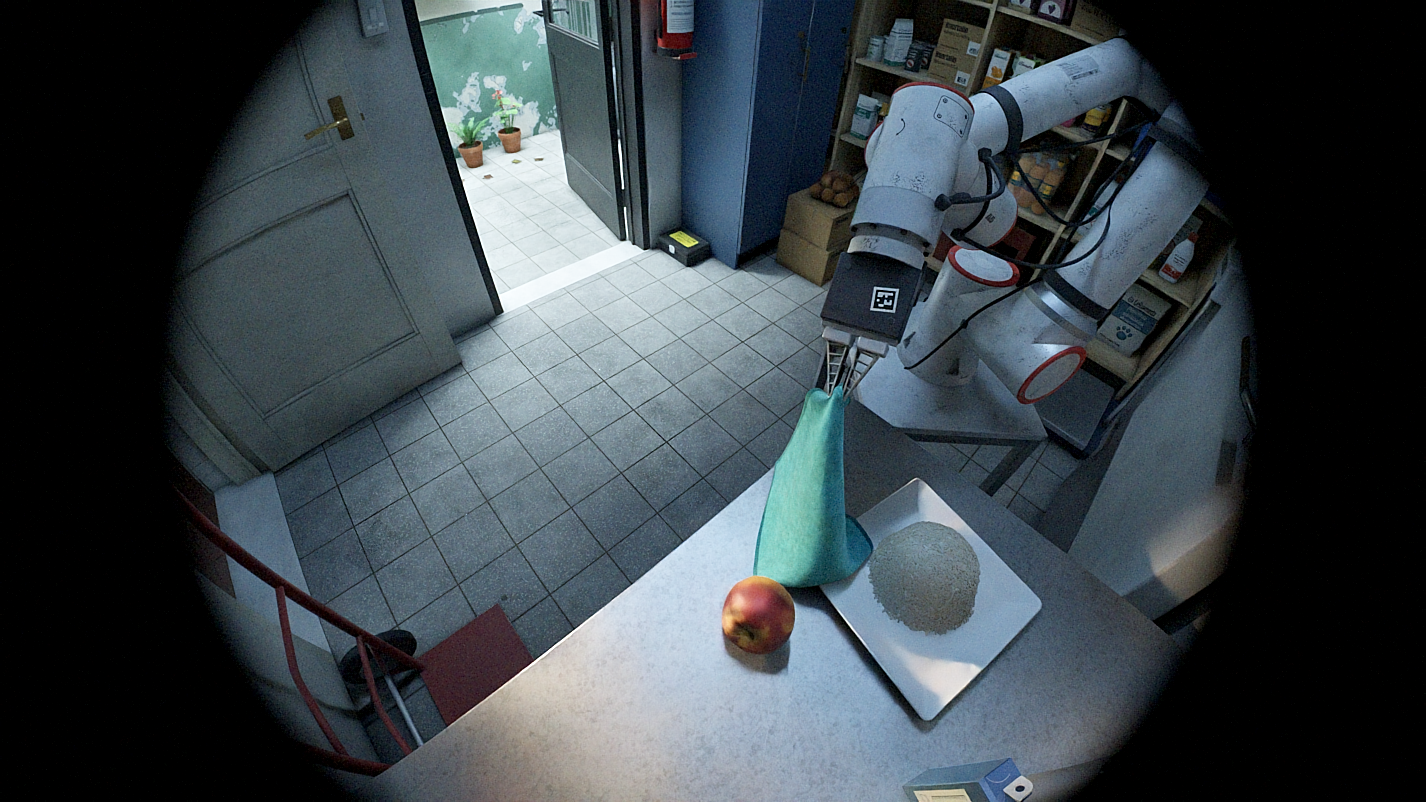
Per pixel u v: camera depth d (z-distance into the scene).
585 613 1.320
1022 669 0.456
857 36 2.017
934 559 0.463
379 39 1.238
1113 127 1.480
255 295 1.238
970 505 0.589
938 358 0.815
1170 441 0.879
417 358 1.775
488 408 1.798
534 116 3.555
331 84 1.097
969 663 0.449
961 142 0.396
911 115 0.393
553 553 1.433
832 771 0.398
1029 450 0.805
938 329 0.791
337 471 1.575
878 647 0.460
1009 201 0.467
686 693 0.441
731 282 2.401
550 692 0.434
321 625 1.229
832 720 0.427
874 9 1.967
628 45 1.842
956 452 1.746
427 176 1.595
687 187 2.424
